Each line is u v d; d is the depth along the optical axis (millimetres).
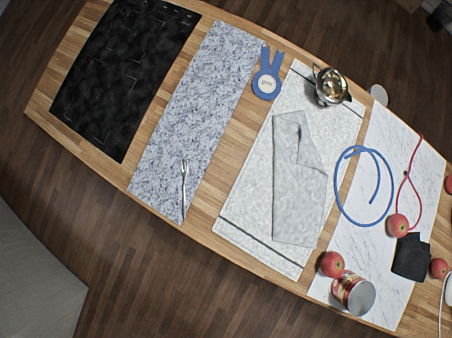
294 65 621
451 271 532
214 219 573
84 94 613
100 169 588
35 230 1449
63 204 1478
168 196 577
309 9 1680
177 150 592
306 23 1660
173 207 574
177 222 569
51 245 1437
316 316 1383
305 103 606
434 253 552
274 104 605
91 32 646
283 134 583
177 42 630
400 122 606
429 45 1671
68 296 1175
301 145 576
